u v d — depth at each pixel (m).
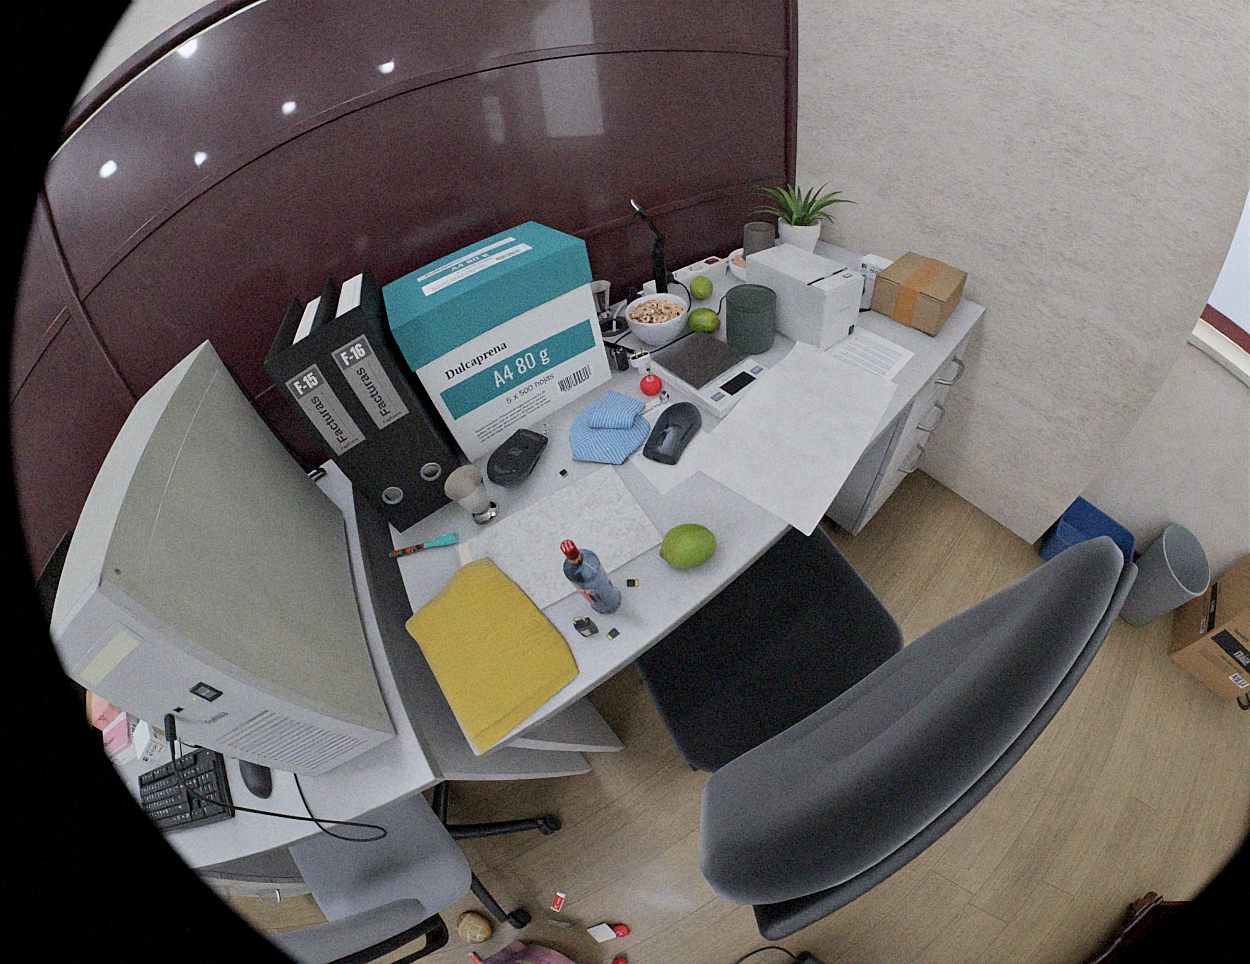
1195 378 0.639
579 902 0.455
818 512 0.547
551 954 0.281
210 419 0.242
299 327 0.391
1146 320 0.606
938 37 0.660
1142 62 0.323
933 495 1.369
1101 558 0.204
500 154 0.665
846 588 0.710
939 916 0.334
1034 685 0.154
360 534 0.522
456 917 0.327
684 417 0.639
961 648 0.306
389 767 0.259
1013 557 1.129
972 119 0.736
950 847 0.497
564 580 0.476
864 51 0.826
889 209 1.070
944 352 0.806
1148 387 0.654
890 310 0.897
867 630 0.644
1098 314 0.715
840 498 1.186
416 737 0.301
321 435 0.375
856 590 0.705
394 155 0.521
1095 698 0.677
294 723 0.176
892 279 0.863
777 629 0.672
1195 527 0.710
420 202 0.605
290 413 0.568
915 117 0.848
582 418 0.698
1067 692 0.157
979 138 0.752
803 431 0.659
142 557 0.084
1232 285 0.535
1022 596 0.282
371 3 0.317
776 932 0.084
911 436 1.016
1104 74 0.415
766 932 0.085
